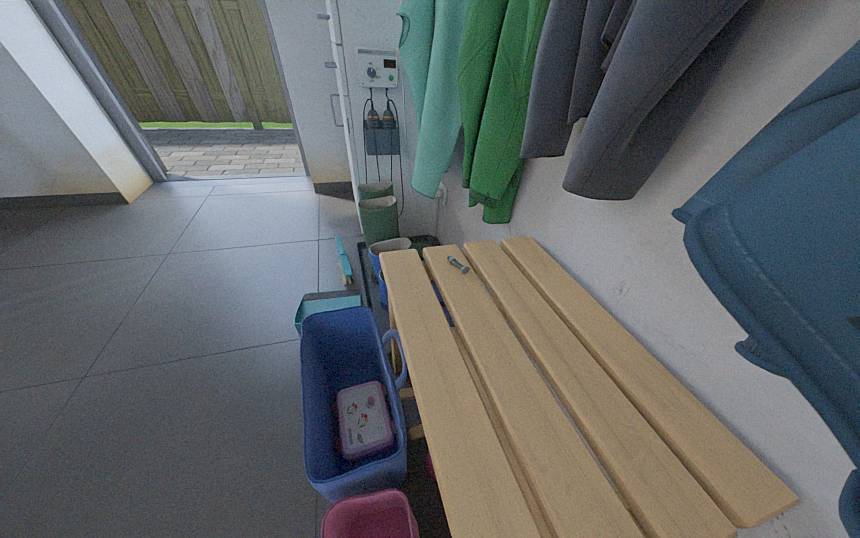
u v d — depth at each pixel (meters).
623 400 0.331
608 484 0.265
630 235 0.412
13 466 0.591
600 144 0.307
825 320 0.100
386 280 0.474
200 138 2.341
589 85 0.336
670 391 0.344
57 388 0.718
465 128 0.615
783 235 0.103
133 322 0.888
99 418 0.671
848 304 0.095
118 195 1.410
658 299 0.387
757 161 0.155
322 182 1.645
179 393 0.728
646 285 0.401
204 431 0.664
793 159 0.106
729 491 0.267
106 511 0.546
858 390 0.100
